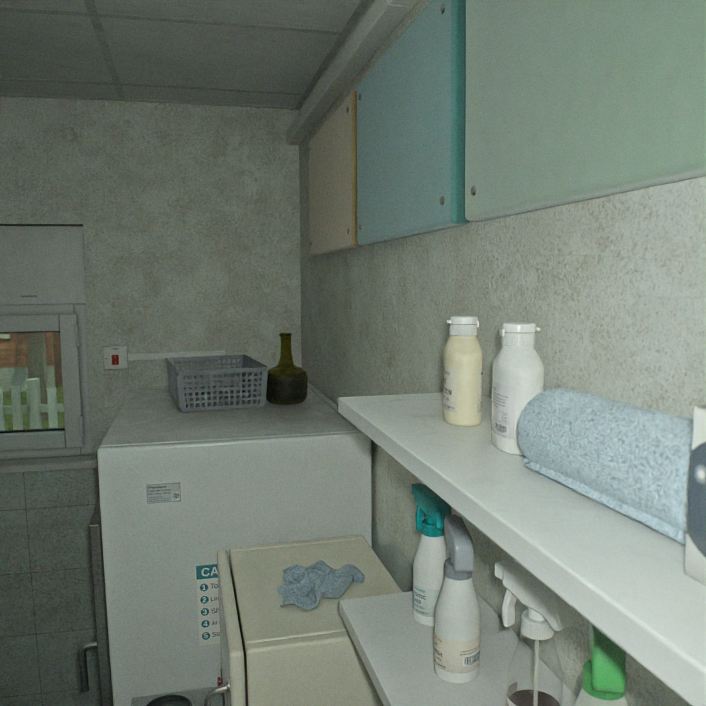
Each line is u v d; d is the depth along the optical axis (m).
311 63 2.008
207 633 1.551
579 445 0.499
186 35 1.763
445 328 1.157
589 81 0.663
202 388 2.210
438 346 1.192
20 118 2.303
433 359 1.218
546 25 0.737
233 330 2.565
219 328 2.551
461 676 0.801
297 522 1.580
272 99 2.405
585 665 0.528
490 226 0.974
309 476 1.577
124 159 2.405
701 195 0.568
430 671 0.832
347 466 1.598
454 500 0.561
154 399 2.077
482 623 0.951
